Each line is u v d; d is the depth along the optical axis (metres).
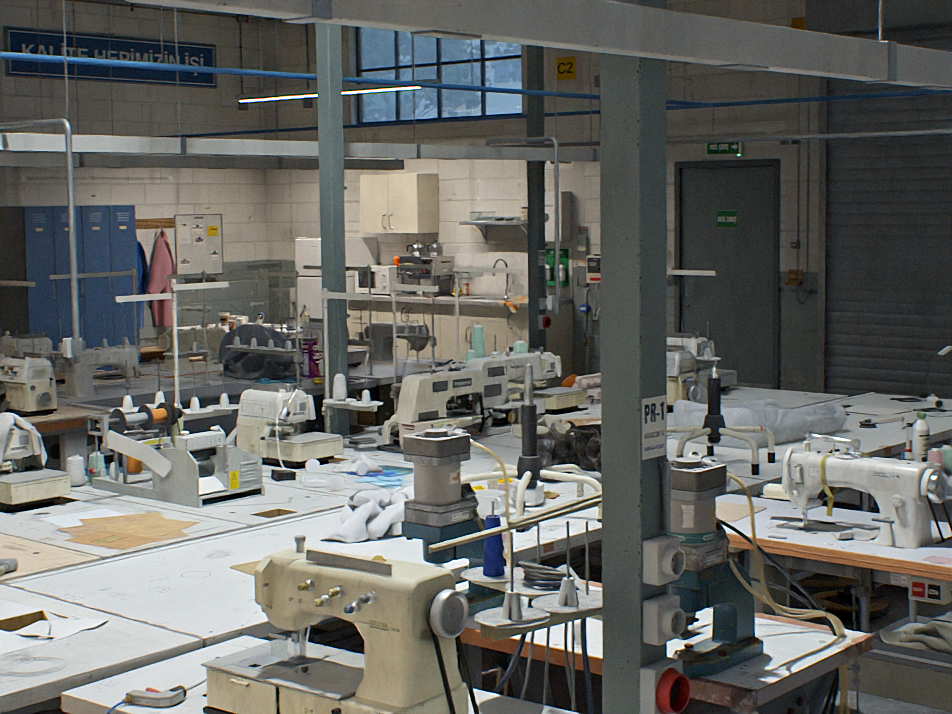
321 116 6.773
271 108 16.169
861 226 11.831
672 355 7.327
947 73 3.157
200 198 15.678
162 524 4.867
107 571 4.324
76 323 5.839
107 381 9.134
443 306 14.045
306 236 15.981
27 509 5.226
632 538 2.536
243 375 9.133
